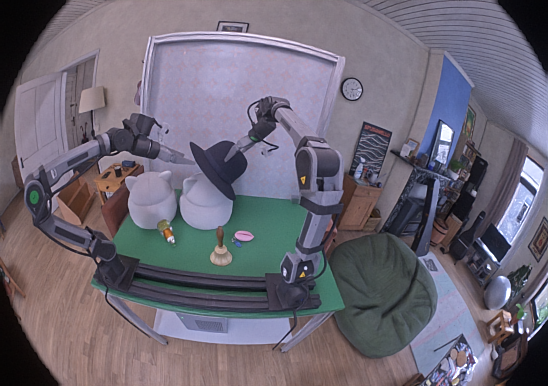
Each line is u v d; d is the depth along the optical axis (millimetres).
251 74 691
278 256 709
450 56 1121
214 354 898
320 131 848
